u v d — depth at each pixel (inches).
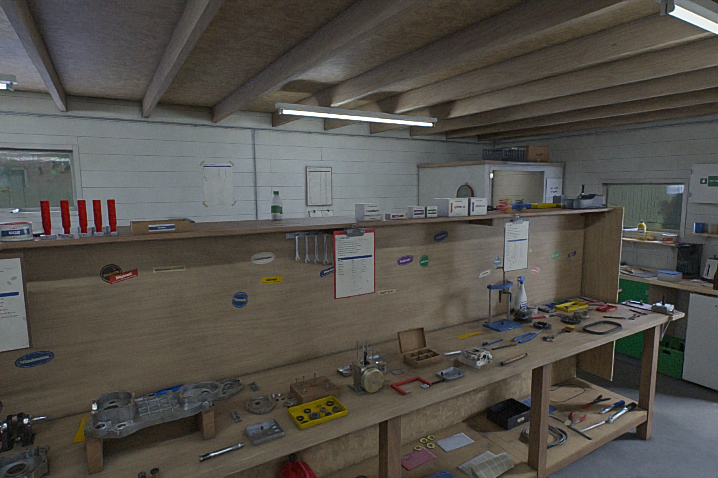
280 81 101.36
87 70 110.76
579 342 95.68
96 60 102.03
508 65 103.07
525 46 93.27
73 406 66.17
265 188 178.63
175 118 158.13
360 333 92.85
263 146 176.39
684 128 165.54
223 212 170.67
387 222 83.53
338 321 89.62
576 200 118.91
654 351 115.36
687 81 112.58
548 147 207.63
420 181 218.79
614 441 117.84
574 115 165.00
